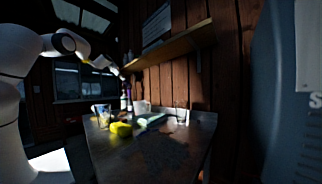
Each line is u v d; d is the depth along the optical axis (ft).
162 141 1.011
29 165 0.779
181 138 1.121
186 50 1.761
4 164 0.614
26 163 0.752
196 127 1.453
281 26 0.405
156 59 2.211
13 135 0.679
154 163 0.690
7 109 0.582
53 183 0.754
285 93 0.437
